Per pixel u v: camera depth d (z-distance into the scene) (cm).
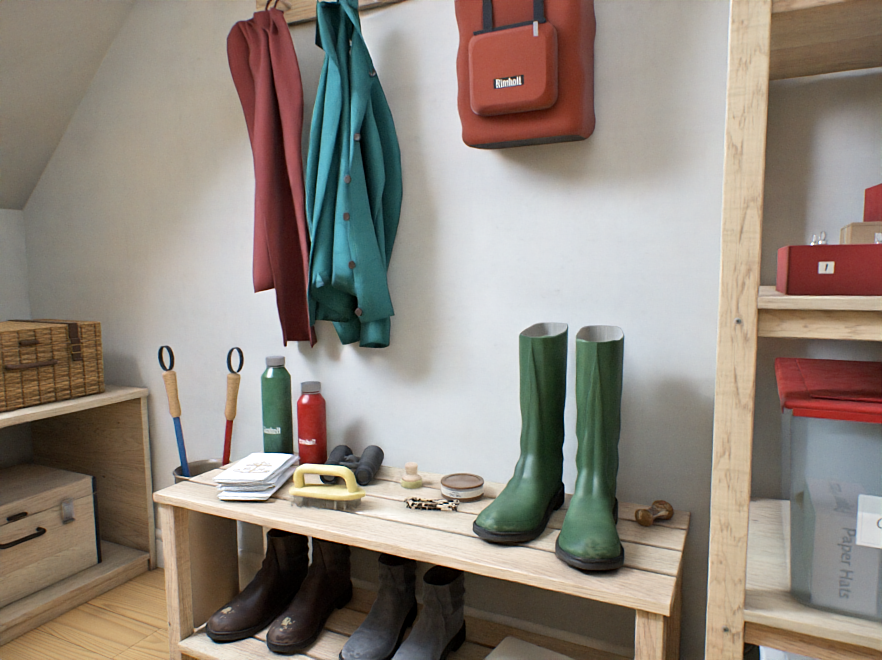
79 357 175.8
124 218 190.7
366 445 159.3
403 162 146.7
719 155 117.3
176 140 178.0
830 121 109.1
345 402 160.9
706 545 125.1
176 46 174.5
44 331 168.1
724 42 115.1
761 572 88.9
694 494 125.2
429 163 143.8
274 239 152.3
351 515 123.6
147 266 188.3
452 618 133.1
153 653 153.0
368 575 163.1
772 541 98.8
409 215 147.4
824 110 109.3
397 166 144.4
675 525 117.3
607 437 112.8
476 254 140.9
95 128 192.5
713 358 121.2
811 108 110.1
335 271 137.4
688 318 122.5
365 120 138.9
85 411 201.6
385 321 144.1
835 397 76.6
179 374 186.8
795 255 76.9
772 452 118.2
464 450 147.1
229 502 131.1
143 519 194.2
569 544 101.1
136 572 191.6
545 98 113.6
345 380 160.2
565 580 97.1
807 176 111.4
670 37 119.0
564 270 132.4
